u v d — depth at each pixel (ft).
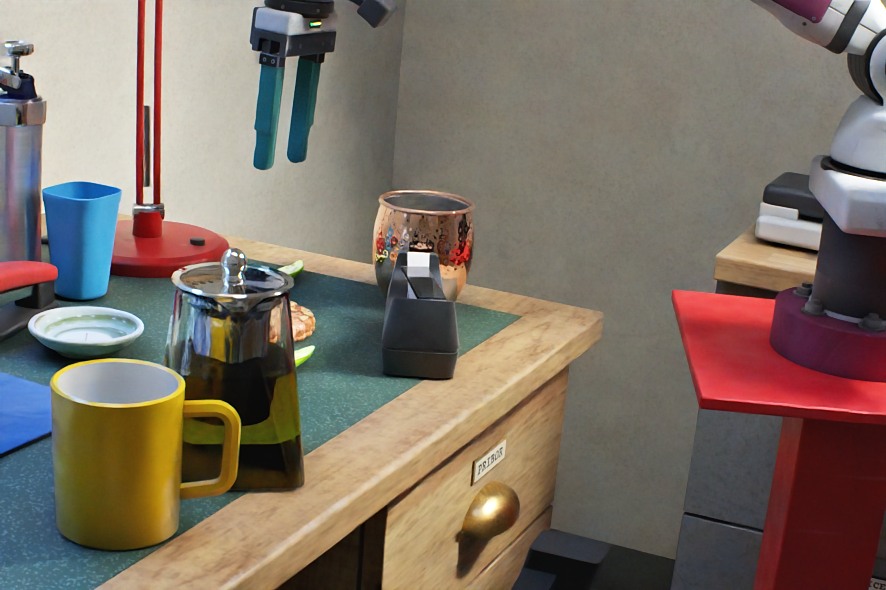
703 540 6.049
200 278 3.163
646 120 7.386
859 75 4.339
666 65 7.275
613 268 7.646
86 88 5.449
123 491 2.790
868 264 4.387
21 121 4.196
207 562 2.827
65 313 4.019
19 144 4.226
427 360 3.926
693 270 7.463
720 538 6.014
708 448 5.948
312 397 3.744
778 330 4.562
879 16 4.233
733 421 5.876
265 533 2.975
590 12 7.377
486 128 7.767
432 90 7.847
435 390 3.873
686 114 7.290
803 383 4.306
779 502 4.773
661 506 7.837
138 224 4.822
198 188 6.312
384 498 3.351
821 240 4.534
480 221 7.906
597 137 7.518
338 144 7.419
